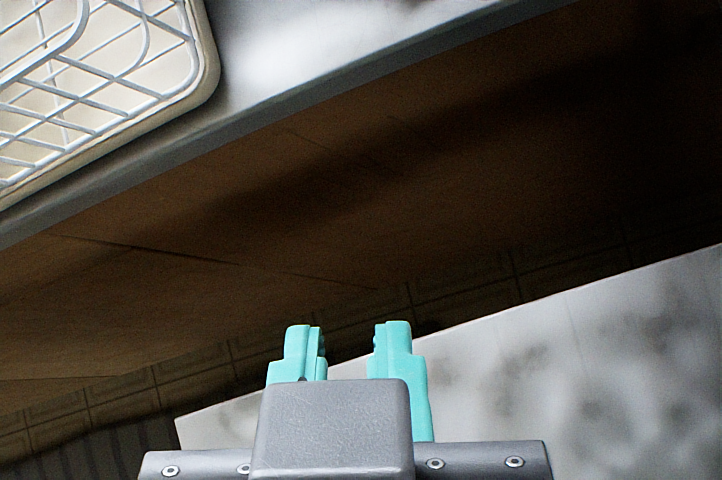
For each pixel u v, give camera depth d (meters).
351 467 0.169
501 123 0.599
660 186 0.887
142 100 0.500
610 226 1.098
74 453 1.590
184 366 1.461
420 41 0.421
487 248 1.049
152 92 0.461
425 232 0.897
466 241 0.984
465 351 0.521
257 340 1.386
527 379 0.504
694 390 0.456
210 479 0.208
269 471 0.171
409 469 0.167
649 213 1.070
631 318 0.469
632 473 0.479
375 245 0.909
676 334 0.458
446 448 0.205
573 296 0.484
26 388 1.321
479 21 0.407
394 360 0.255
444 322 1.231
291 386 0.193
